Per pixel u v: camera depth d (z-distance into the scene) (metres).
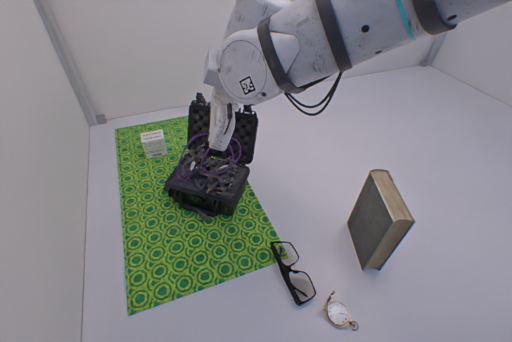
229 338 0.552
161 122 1.076
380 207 0.575
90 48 0.914
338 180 0.877
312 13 0.314
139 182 0.845
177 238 0.708
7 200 0.418
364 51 0.315
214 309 0.591
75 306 0.556
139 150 0.953
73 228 0.646
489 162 0.957
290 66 0.353
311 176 0.887
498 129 1.103
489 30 1.245
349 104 1.215
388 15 0.276
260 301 0.605
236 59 0.374
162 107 1.143
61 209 0.605
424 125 1.111
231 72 0.387
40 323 0.424
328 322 0.578
